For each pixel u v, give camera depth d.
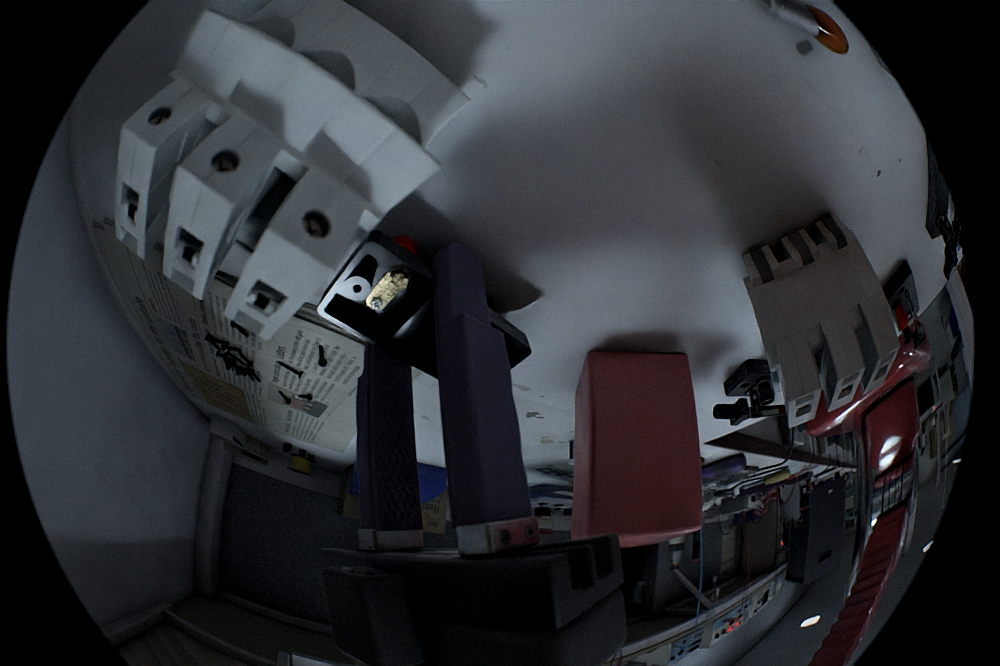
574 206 0.145
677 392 0.218
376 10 0.071
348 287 0.146
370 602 0.078
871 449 0.261
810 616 1.159
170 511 0.462
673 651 0.765
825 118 0.063
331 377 0.315
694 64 0.076
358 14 0.061
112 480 0.234
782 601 1.681
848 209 0.095
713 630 0.858
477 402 0.119
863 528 0.254
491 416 0.121
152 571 0.291
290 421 0.506
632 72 0.087
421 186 0.143
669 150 0.111
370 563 0.112
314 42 0.061
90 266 0.164
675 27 0.065
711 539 1.563
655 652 0.814
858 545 0.244
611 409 0.217
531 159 0.127
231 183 0.050
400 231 0.166
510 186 0.140
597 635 0.071
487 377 0.129
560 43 0.082
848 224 0.102
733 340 0.214
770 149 0.093
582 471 0.224
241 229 0.083
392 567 0.104
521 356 0.191
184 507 0.551
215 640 0.291
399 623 0.080
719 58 0.069
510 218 0.155
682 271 0.168
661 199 0.133
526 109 0.108
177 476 0.524
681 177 0.121
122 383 0.293
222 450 0.768
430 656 0.080
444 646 0.079
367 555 0.116
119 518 0.227
